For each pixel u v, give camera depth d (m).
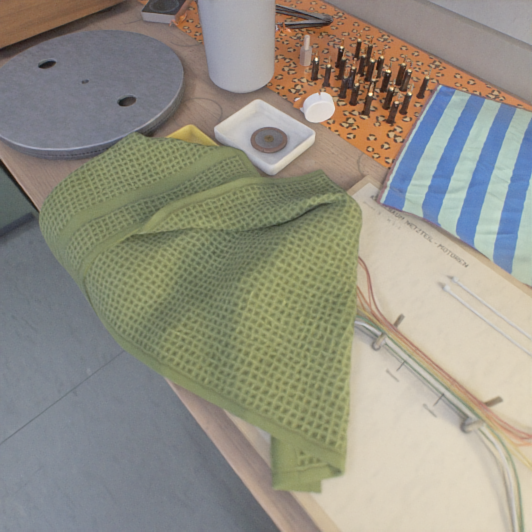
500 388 0.325
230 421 0.329
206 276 0.390
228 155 0.458
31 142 0.487
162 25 0.675
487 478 0.290
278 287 0.351
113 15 0.694
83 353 1.181
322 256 0.364
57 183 0.476
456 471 0.293
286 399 0.309
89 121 0.508
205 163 0.453
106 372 1.150
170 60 0.582
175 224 0.400
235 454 0.316
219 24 0.477
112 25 0.675
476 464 0.295
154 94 0.538
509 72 0.555
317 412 0.305
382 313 0.363
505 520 0.276
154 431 1.063
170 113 0.535
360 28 0.666
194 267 0.397
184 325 0.352
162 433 1.060
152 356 0.345
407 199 0.443
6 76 0.562
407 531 0.273
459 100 0.558
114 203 0.424
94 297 0.403
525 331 0.352
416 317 0.360
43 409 1.094
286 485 0.279
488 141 0.511
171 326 0.352
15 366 1.160
